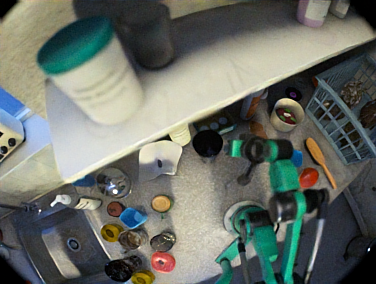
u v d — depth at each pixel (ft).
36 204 2.115
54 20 0.742
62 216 2.511
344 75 2.197
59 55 0.463
